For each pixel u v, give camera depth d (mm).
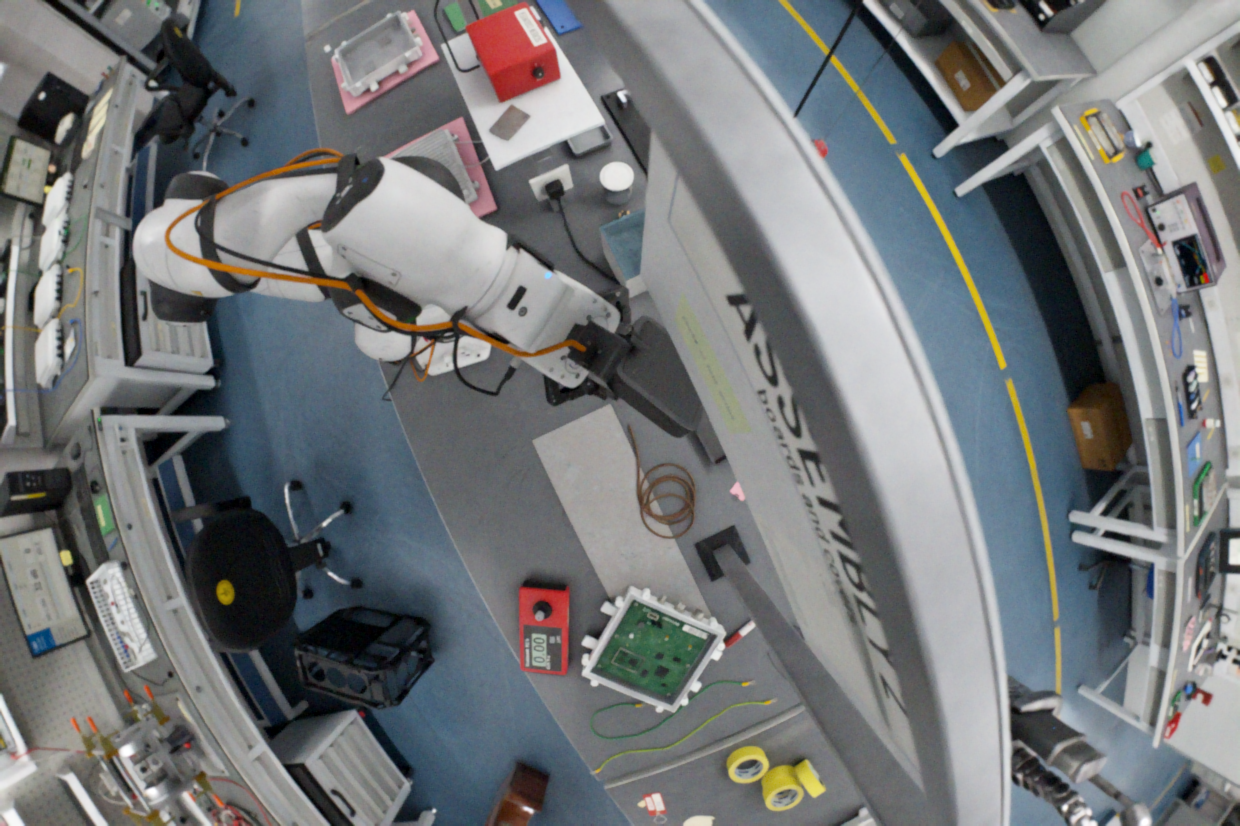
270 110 1842
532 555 914
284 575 1201
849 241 96
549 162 742
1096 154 954
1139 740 1646
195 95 1370
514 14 605
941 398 1773
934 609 92
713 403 370
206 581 840
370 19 969
